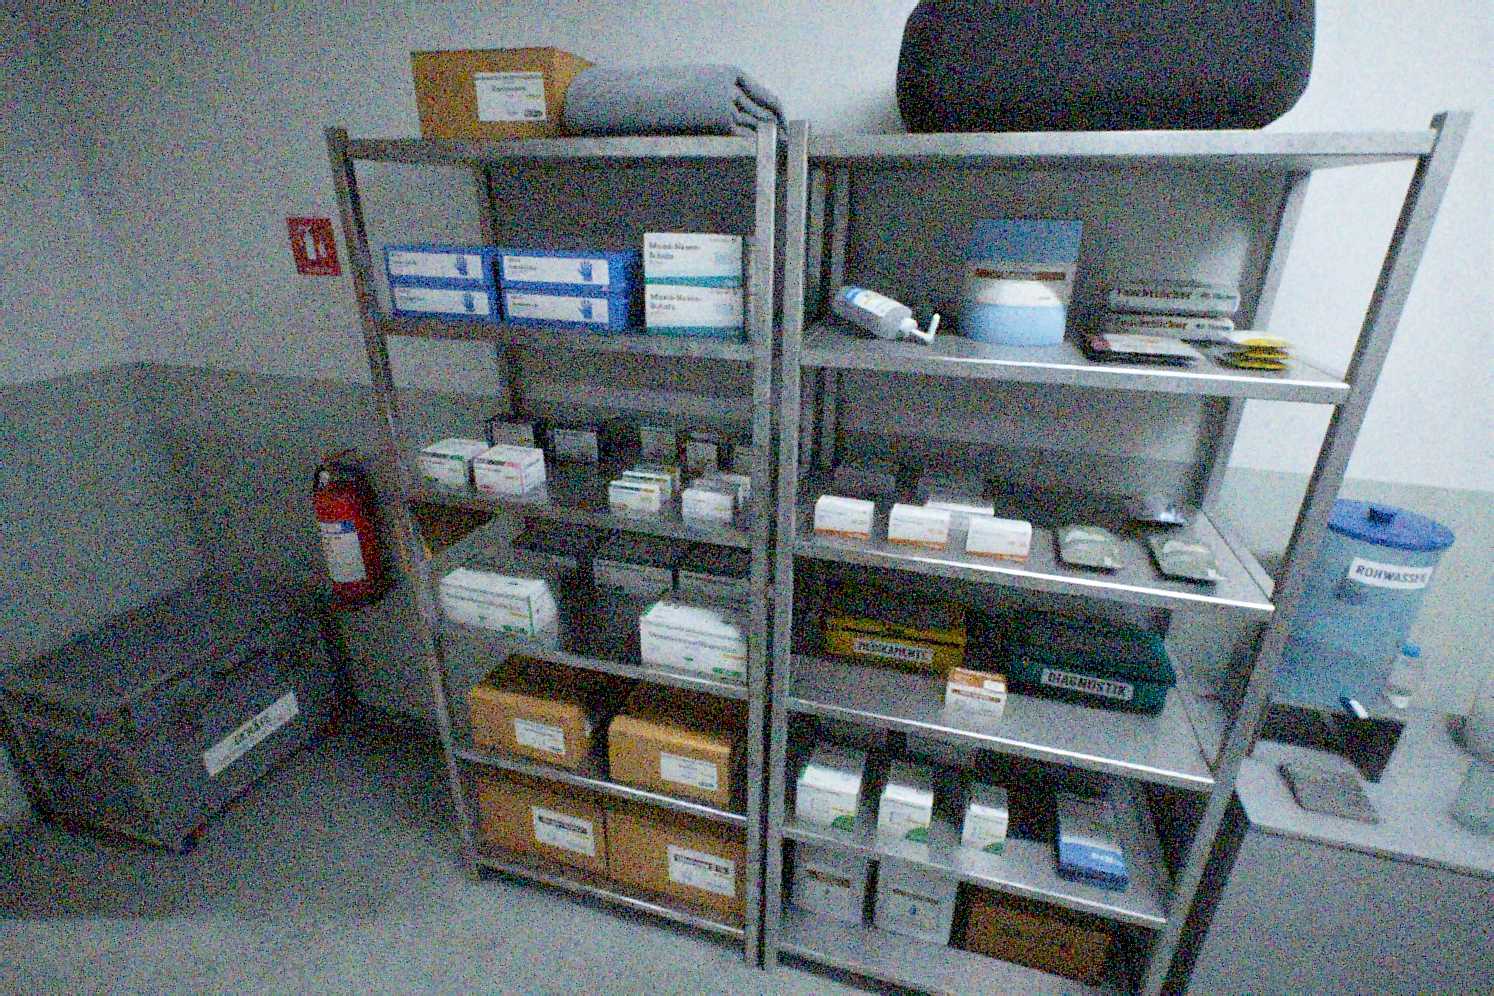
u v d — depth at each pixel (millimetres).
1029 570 1226
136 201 2054
